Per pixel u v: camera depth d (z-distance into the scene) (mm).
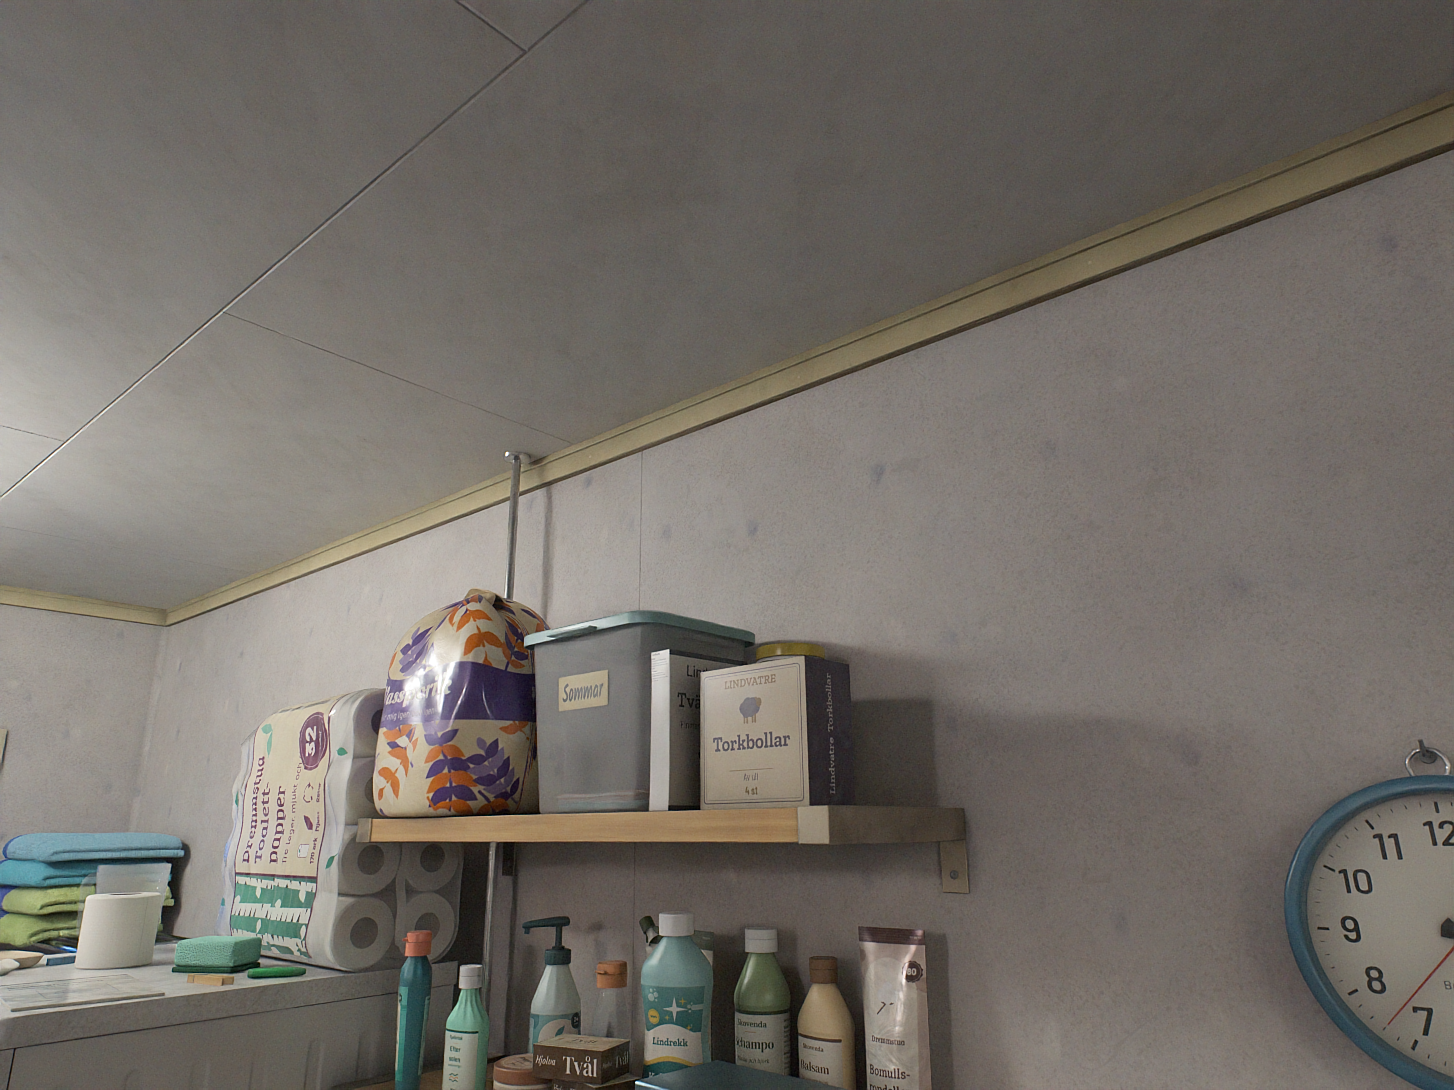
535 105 824
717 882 1183
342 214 967
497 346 1233
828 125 851
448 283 1090
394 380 1323
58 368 1280
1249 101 827
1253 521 864
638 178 917
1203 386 919
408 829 1224
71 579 2336
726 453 1336
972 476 1067
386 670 1826
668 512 1389
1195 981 817
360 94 810
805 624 1178
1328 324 858
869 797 1066
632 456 1472
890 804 1047
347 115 833
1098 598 943
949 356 1122
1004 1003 919
